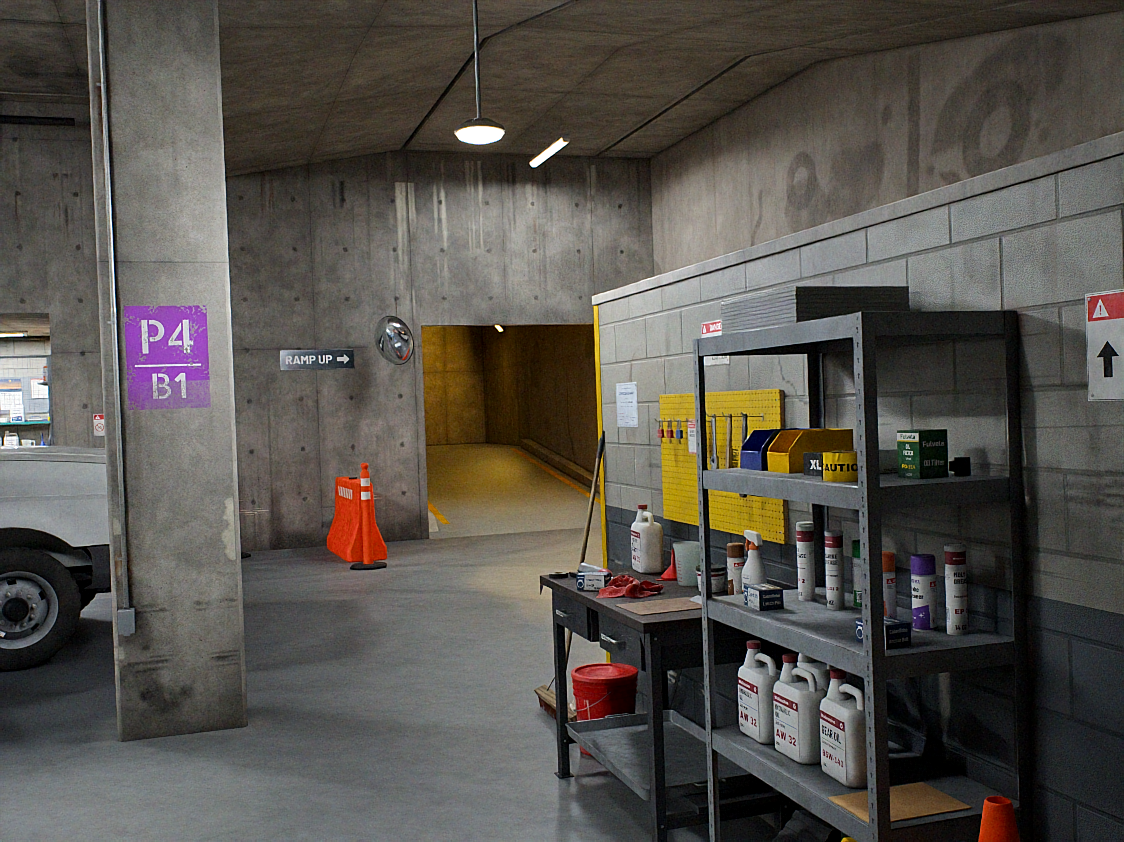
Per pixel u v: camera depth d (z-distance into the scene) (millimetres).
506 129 13185
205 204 5790
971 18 7912
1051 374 2760
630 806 4510
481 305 14336
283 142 12221
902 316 2763
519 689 6442
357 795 4758
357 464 13864
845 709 3077
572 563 11483
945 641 2899
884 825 2753
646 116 12822
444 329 23949
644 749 4574
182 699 5770
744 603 3517
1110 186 2559
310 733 5709
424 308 14110
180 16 5748
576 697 5223
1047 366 2772
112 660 7628
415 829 4347
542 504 16147
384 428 13964
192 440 5777
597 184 14809
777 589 3420
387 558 12406
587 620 4452
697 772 4268
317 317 13704
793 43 9620
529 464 19241
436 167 14146
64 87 12206
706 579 3675
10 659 7374
